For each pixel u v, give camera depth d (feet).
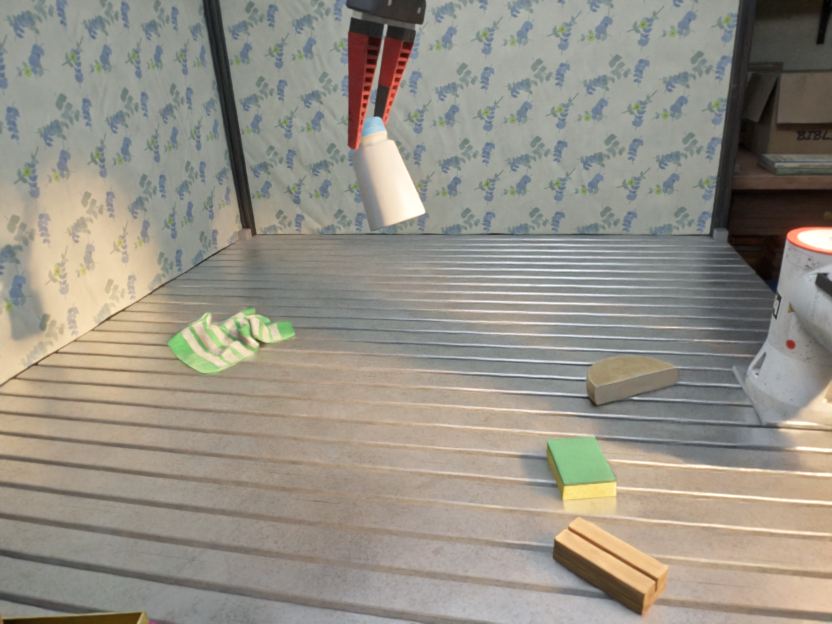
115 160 3.948
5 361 3.154
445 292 4.002
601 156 4.791
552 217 5.064
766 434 2.332
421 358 3.155
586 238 4.936
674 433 2.380
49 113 3.394
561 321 3.443
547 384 2.798
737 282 3.840
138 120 4.138
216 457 2.416
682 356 2.968
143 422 2.694
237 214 5.524
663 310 3.500
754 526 1.889
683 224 4.851
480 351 3.154
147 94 4.227
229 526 2.041
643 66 4.455
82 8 3.595
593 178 4.873
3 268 3.128
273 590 1.775
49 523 2.127
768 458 2.196
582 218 5.023
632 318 3.423
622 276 4.064
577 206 4.990
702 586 1.690
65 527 2.116
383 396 2.787
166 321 3.808
